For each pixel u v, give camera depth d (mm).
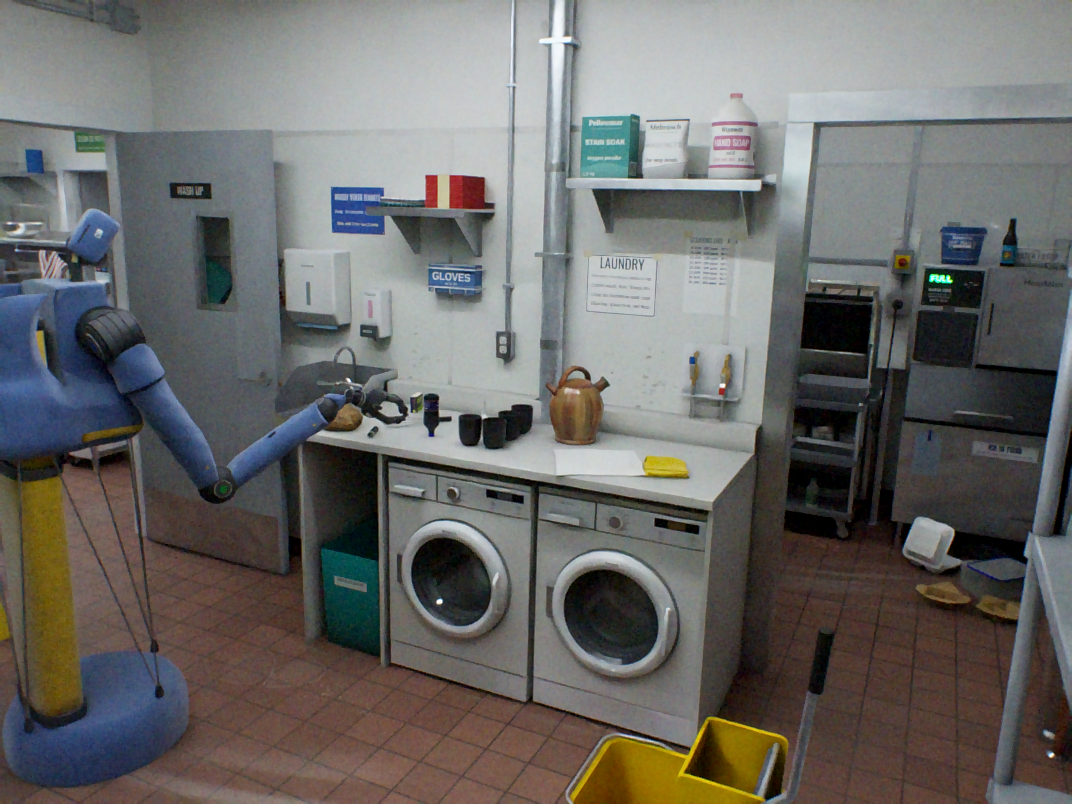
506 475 2921
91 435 2509
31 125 3766
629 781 2278
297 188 3969
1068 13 2586
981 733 3022
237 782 2666
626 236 3320
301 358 4147
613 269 3364
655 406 3397
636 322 3367
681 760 2205
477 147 3528
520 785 2686
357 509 3703
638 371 3401
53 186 8171
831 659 3501
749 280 3146
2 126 8230
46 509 2493
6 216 8364
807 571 4364
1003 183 4814
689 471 2908
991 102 2699
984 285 4481
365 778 2700
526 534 2975
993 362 4529
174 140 3935
